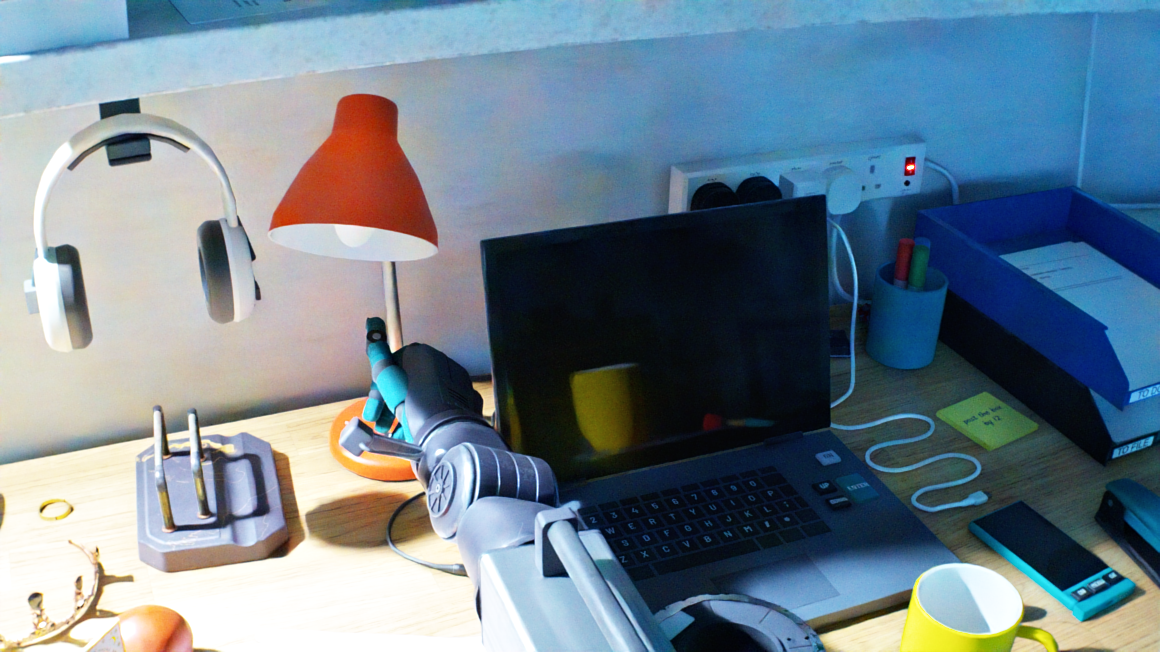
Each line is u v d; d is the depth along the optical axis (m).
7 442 1.138
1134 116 1.555
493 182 1.225
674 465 1.133
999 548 1.041
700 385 1.123
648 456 1.120
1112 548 1.049
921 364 1.321
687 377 1.117
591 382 1.084
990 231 1.438
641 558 1.013
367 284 1.222
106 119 0.878
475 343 1.304
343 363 1.252
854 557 1.018
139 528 1.016
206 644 0.928
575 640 0.649
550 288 1.051
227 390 1.212
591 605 0.627
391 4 0.837
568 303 1.060
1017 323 1.253
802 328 1.149
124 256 1.105
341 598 0.984
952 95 1.409
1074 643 0.941
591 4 0.881
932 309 1.289
